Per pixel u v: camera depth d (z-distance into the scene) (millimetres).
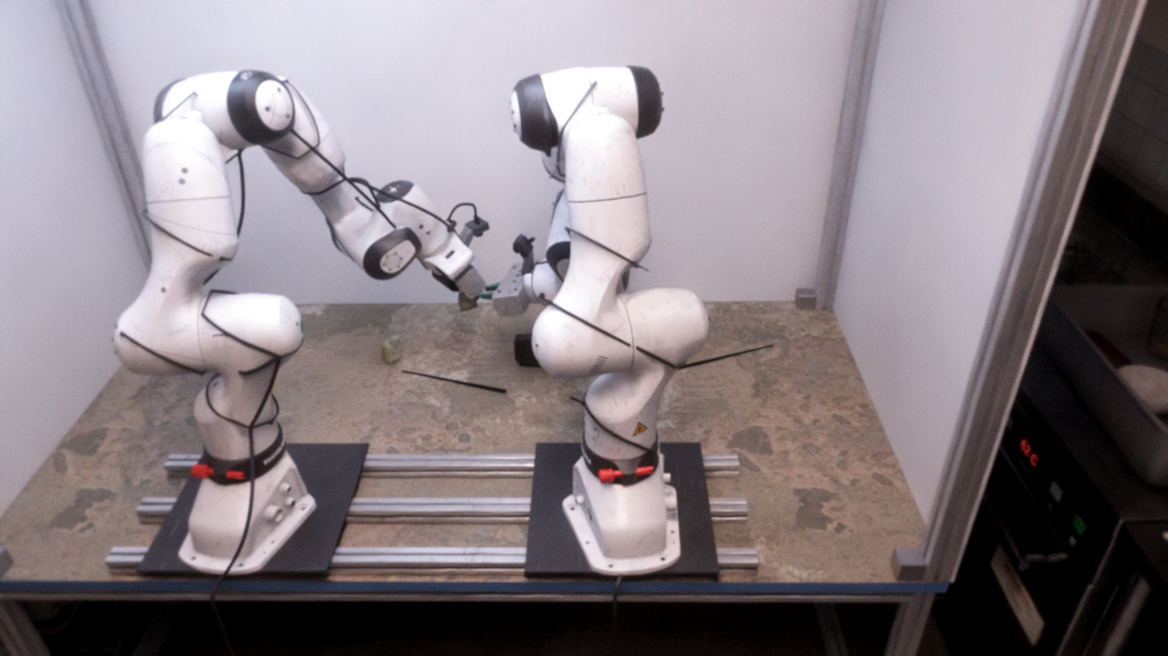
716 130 1762
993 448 1153
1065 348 1617
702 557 1304
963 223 1244
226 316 1193
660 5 1628
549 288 1635
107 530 1424
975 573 1826
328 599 1365
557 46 1674
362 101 1742
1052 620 1531
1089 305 1702
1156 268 1972
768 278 1953
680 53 1677
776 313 1941
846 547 1362
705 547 1320
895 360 1535
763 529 1397
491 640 2107
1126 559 1378
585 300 1153
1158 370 1546
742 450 1558
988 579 1768
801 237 1893
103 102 1713
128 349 1181
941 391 1328
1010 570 1676
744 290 1971
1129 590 1354
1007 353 1077
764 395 1692
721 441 1580
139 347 1180
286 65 1705
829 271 1904
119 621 2008
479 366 1792
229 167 1828
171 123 1155
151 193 1157
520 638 2110
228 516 1292
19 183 1505
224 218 1191
